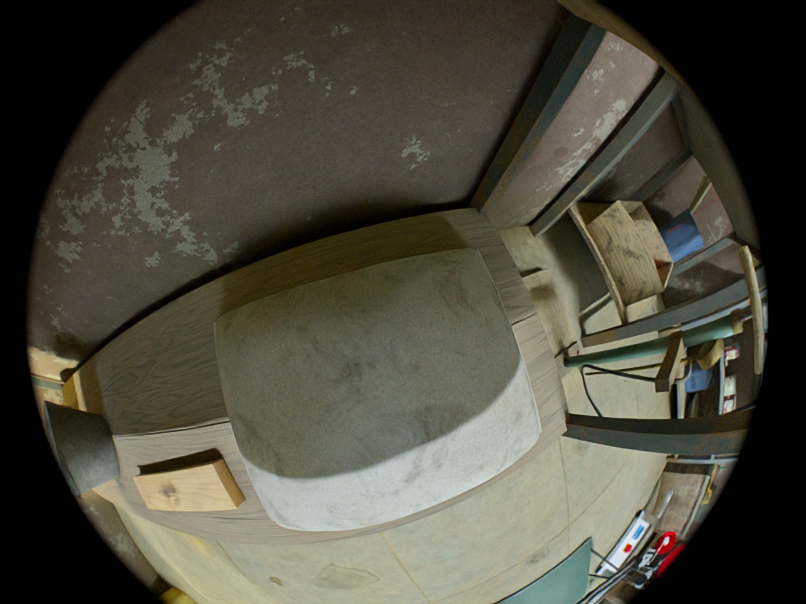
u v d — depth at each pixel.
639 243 0.329
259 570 0.271
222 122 0.131
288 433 0.183
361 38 0.100
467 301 0.253
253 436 0.192
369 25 0.085
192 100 0.081
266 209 0.297
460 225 0.420
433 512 0.268
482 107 0.223
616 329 0.451
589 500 0.434
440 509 0.270
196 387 0.277
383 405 0.198
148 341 0.277
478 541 0.395
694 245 0.355
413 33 0.102
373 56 0.127
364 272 0.255
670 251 0.540
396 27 0.092
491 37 0.100
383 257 0.380
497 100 0.209
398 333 0.217
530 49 0.105
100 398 0.184
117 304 0.225
